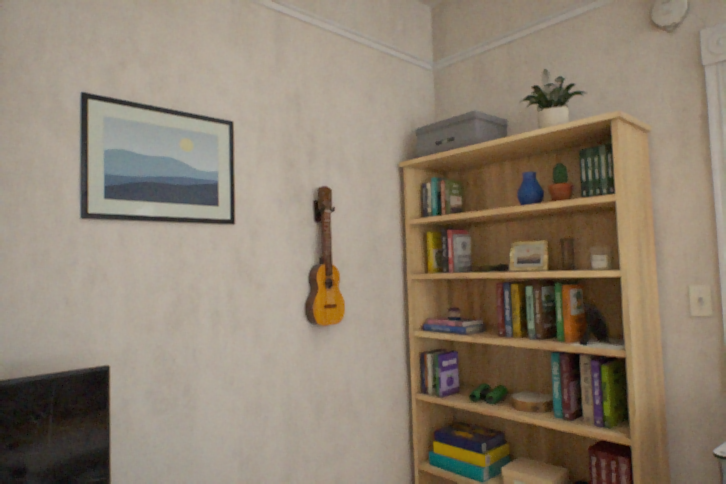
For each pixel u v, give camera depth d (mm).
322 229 2046
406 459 2373
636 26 1973
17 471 1145
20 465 1150
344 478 2109
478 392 2191
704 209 1798
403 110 2522
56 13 1480
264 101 1958
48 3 1467
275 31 2015
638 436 1654
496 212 2051
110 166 1545
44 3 1460
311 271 2036
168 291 1653
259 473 1838
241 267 1842
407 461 2377
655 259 1885
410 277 2379
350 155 2253
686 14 1839
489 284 2403
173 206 1673
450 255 2314
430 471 2277
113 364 1524
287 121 2027
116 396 1524
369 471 2208
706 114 1798
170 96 1700
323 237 2042
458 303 2532
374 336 2282
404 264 2453
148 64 1656
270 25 2001
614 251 1990
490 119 2216
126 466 1530
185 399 1668
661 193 1899
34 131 1422
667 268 1880
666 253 1883
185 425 1663
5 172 1369
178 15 1739
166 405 1624
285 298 1965
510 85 2372
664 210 1891
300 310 2011
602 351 1737
